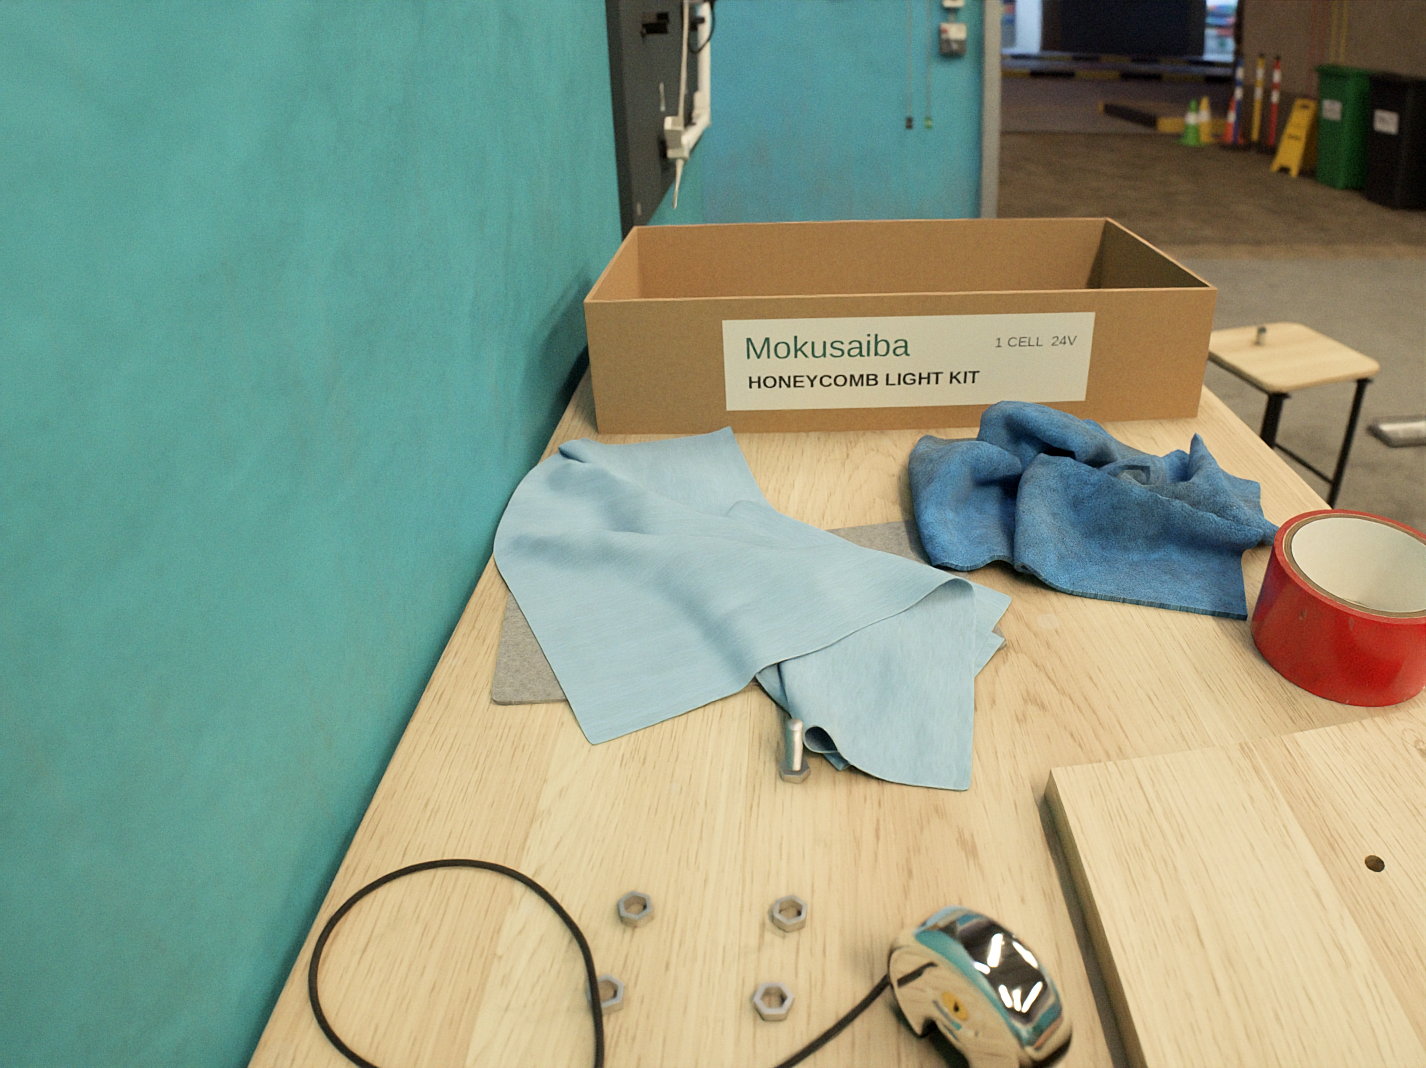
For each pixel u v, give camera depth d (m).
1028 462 0.564
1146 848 0.291
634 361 0.695
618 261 0.808
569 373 0.832
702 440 0.700
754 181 3.702
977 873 0.309
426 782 0.365
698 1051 0.242
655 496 0.582
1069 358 0.675
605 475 0.612
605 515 0.591
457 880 0.313
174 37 0.258
